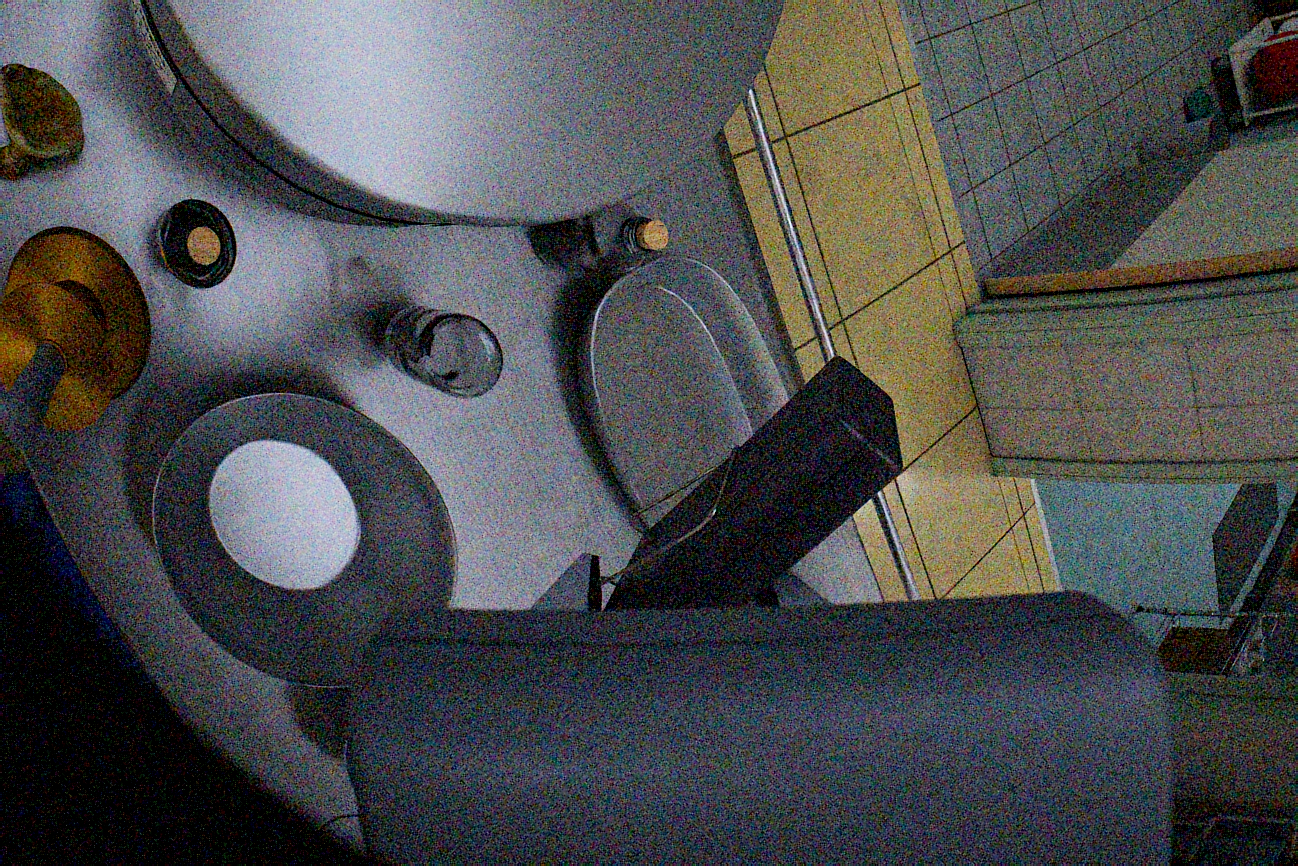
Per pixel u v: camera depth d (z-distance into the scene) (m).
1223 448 1.674
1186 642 2.235
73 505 0.238
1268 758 1.594
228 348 0.339
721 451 0.539
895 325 1.961
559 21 0.324
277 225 0.379
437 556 0.344
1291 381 1.557
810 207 1.861
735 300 0.539
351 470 0.357
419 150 0.277
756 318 0.594
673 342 0.537
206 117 0.288
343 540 0.345
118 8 0.334
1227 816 1.615
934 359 2.029
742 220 0.607
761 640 0.053
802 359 1.742
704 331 0.557
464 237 0.458
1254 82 3.868
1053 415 1.961
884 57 2.145
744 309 0.540
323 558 0.332
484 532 0.409
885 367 1.906
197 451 0.287
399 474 0.354
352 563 0.342
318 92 0.254
